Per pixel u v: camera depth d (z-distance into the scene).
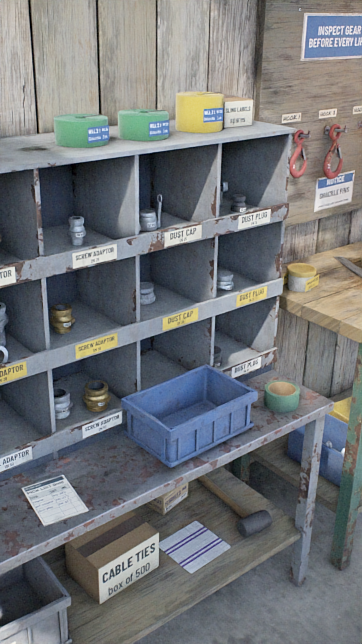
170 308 1.949
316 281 2.293
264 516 2.202
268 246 2.073
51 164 1.470
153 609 1.927
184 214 1.933
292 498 2.718
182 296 2.030
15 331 1.746
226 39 2.060
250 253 2.142
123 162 1.649
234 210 2.013
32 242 1.547
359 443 2.164
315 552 2.452
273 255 2.066
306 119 2.336
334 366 2.998
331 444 2.598
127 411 1.794
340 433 2.579
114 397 1.951
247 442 1.839
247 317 2.227
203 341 2.008
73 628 1.865
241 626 2.156
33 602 1.933
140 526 2.042
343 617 2.193
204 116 1.779
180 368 2.111
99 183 1.754
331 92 2.369
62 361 1.656
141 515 2.279
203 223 1.795
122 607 1.932
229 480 2.453
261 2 2.076
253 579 2.333
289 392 2.038
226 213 2.000
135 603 1.945
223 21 2.032
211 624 2.161
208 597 2.259
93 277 1.894
